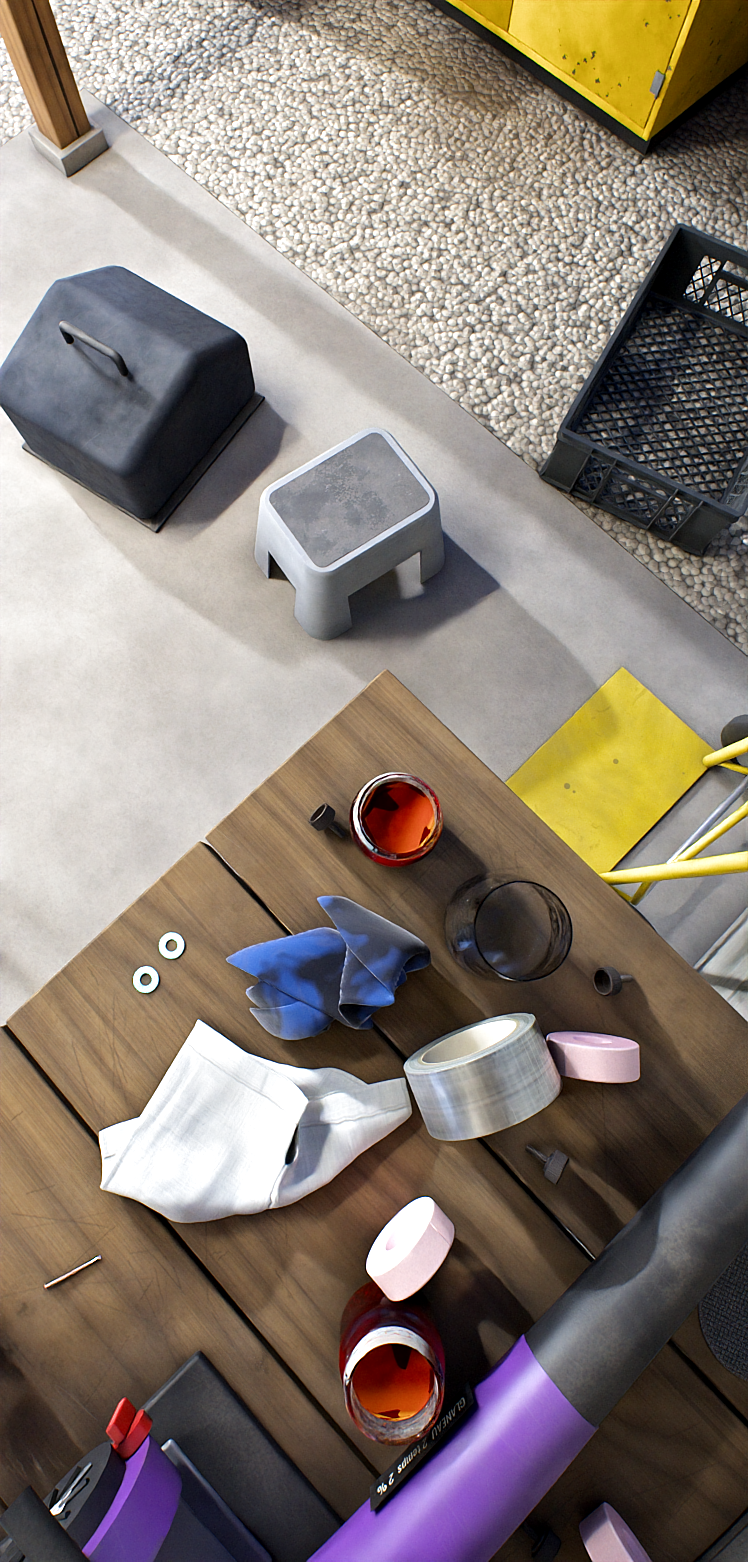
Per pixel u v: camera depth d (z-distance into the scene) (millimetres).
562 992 588
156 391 1357
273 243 1711
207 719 1470
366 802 562
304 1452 524
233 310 1673
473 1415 474
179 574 1537
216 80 1821
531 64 1787
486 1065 477
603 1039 556
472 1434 465
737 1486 514
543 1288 544
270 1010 559
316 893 608
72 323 1384
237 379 1493
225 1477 511
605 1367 463
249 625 1510
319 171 1754
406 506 1318
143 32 1863
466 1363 535
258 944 575
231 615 1516
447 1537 437
